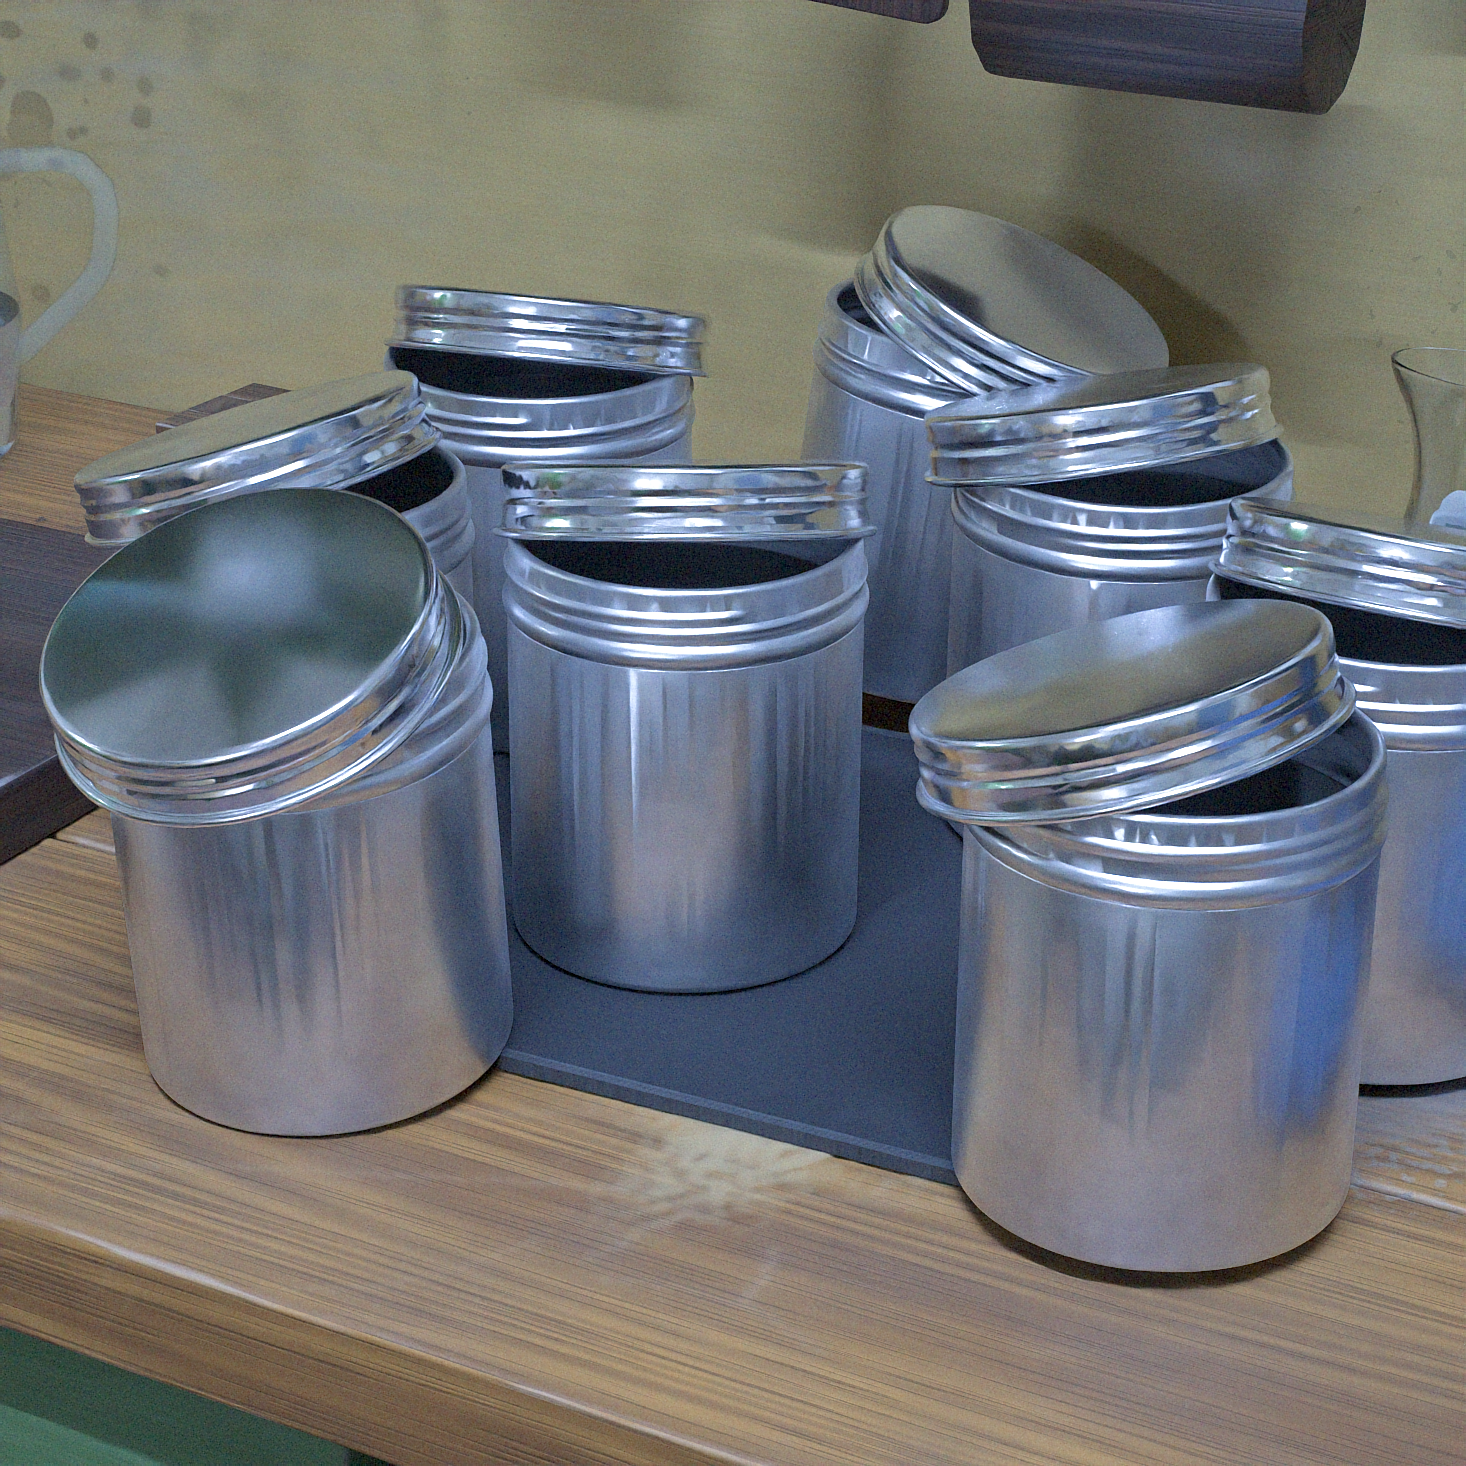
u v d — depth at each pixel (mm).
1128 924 630
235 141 1127
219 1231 680
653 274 1065
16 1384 721
